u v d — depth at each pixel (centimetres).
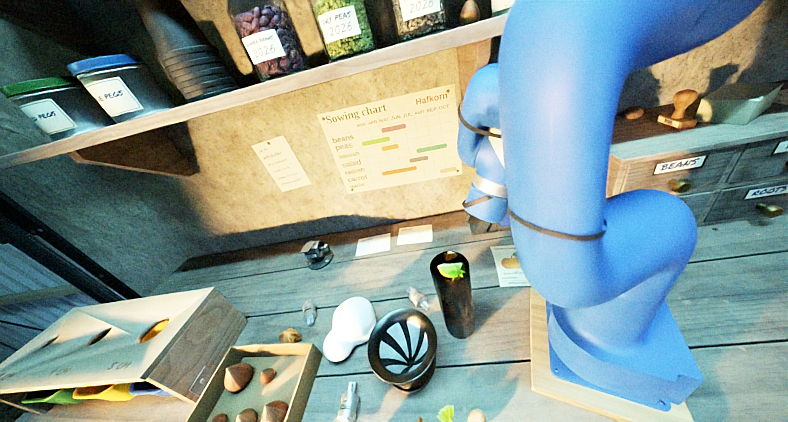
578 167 14.3
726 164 43.3
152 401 47.4
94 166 71.6
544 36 12.8
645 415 29.7
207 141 66.4
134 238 87.5
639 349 29.3
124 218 82.4
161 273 98.0
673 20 12.4
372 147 66.0
